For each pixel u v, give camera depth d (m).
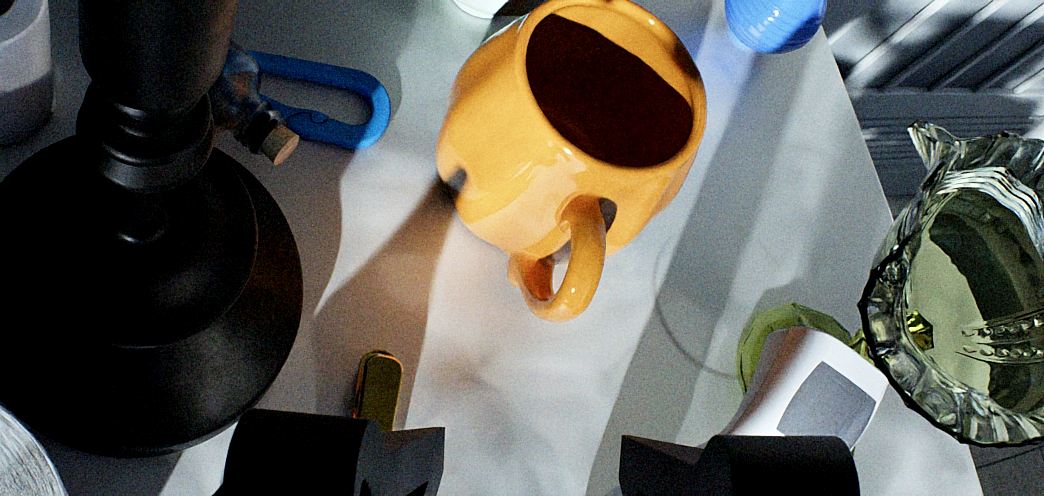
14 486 0.250
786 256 0.508
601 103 0.472
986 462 1.645
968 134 1.558
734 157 0.519
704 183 0.505
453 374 0.416
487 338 0.428
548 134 0.365
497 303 0.436
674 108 0.433
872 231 0.538
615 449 0.431
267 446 0.142
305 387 0.391
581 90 0.471
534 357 0.433
